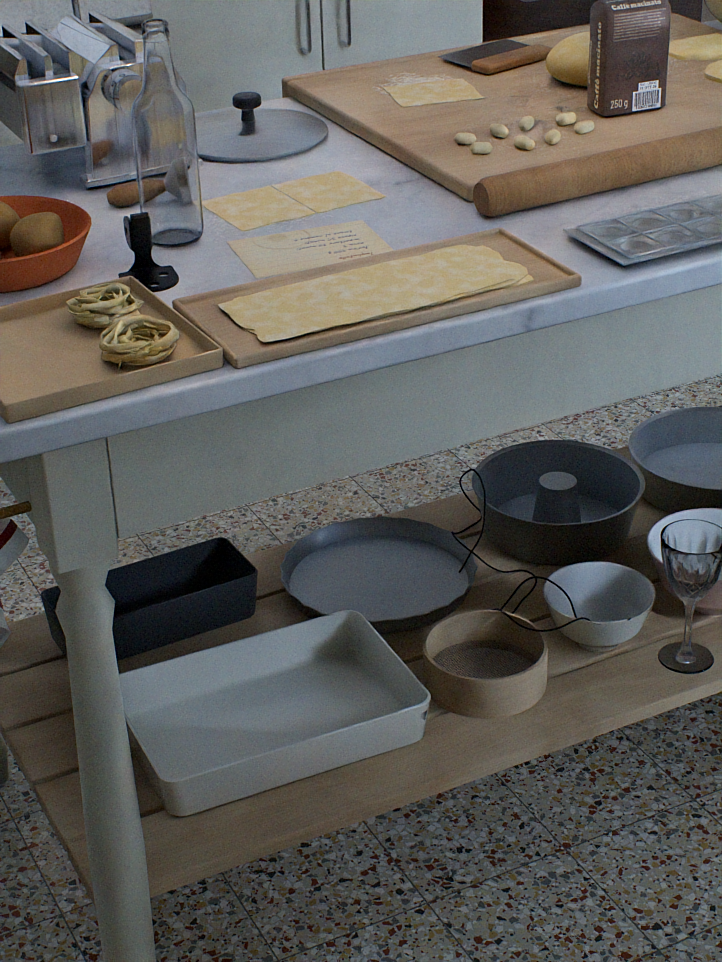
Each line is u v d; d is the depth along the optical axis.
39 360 1.531
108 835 1.727
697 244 1.701
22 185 1.943
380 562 2.352
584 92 2.118
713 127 1.985
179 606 2.173
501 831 2.233
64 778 1.974
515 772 2.335
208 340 1.525
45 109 1.858
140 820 1.760
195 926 2.100
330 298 1.612
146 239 1.695
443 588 2.291
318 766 1.954
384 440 1.667
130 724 1.960
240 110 2.094
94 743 1.675
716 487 2.503
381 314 1.578
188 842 1.873
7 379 1.499
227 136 2.012
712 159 1.903
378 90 2.151
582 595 2.216
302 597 2.282
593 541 2.313
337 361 1.542
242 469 1.606
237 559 2.266
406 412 1.665
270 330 1.554
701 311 1.785
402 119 2.047
